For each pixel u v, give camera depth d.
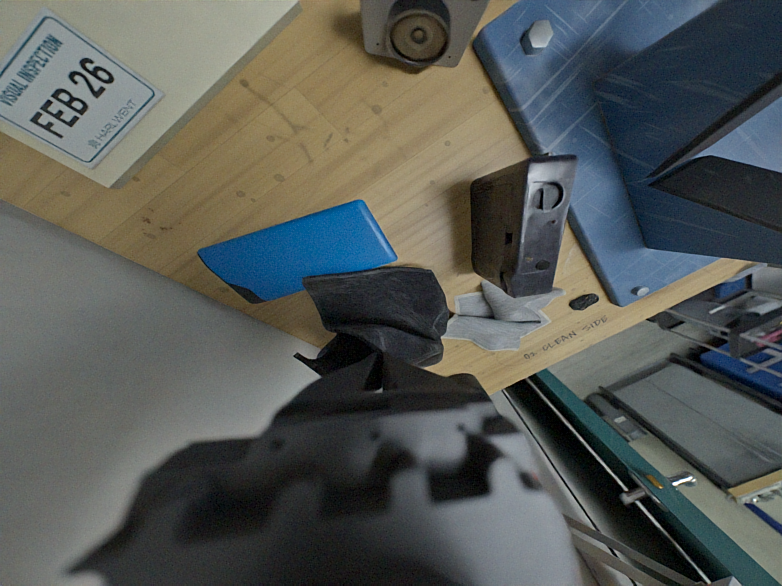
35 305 0.108
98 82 0.099
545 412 0.944
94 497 0.081
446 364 0.249
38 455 0.079
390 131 0.132
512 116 0.136
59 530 0.072
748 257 0.139
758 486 1.301
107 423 0.096
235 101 0.114
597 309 0.244
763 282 1.762
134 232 0.136
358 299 0.182
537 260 0.118
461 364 0.253
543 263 0.118
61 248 0.135
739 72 0.087
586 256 0.204
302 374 0.190
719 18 0.081
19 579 0.063
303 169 0.134
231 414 0.131
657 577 0.403
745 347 1.230
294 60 0.110
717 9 0.080
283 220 0.146
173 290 0.166
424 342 0.166
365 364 0.095
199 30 0.097
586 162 0.149
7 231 0.123
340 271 0.160
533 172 0.095
